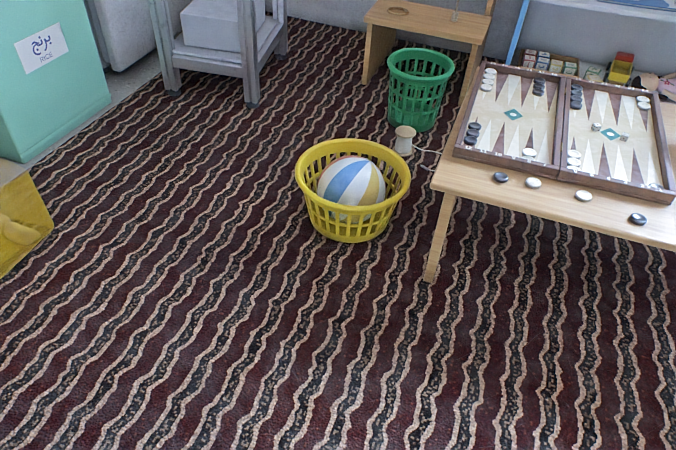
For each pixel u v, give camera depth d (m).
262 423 0.966
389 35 2.012
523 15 1.711
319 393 1.013
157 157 1.517
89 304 1.136
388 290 1.206
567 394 1.043
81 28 1.517
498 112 1.203
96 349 1.058
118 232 1.293
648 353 1.125
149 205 1.369
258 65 1.677
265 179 1.472
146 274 1.203
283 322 1.126
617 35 1.892
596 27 1.897
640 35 1.869
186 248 1.267
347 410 0.992
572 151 1.093
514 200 0.993
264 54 1.722
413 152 1.606
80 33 1.518
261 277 1.213
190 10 1.652
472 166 1.064
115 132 1.593
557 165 1.037
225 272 1.219
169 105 1.718
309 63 1.983
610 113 1.223
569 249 1.336
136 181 1.435
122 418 0.960
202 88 1.807
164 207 1.367
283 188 1.449
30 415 0.959
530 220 1.408
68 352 1.051
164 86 1.801
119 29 1.700
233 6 1.694
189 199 1.394
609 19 1.869
